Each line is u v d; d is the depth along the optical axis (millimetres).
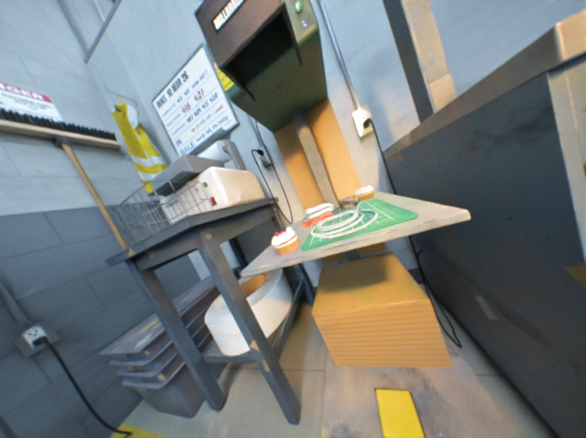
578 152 141
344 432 377
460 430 318
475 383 368
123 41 924
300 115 633
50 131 774
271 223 929
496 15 498
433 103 335
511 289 258
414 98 383
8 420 517
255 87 437
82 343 686
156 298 530
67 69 957
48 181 752
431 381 400
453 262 405
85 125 942
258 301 555
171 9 795
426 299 385
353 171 690
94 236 823
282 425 478
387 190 708
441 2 525
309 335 747
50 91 861
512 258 235
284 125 708
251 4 281
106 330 754
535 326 240
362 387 443
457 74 555
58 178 782
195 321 705
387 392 387
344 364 509
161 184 582
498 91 174
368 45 606
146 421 667
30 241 659
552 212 168
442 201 352
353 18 600
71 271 723
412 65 349
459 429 319
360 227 271
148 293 522
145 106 992
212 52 322
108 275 820
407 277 477
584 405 212
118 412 707
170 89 895
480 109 200
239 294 428
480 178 237
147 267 504
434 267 541
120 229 922
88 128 908
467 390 363
